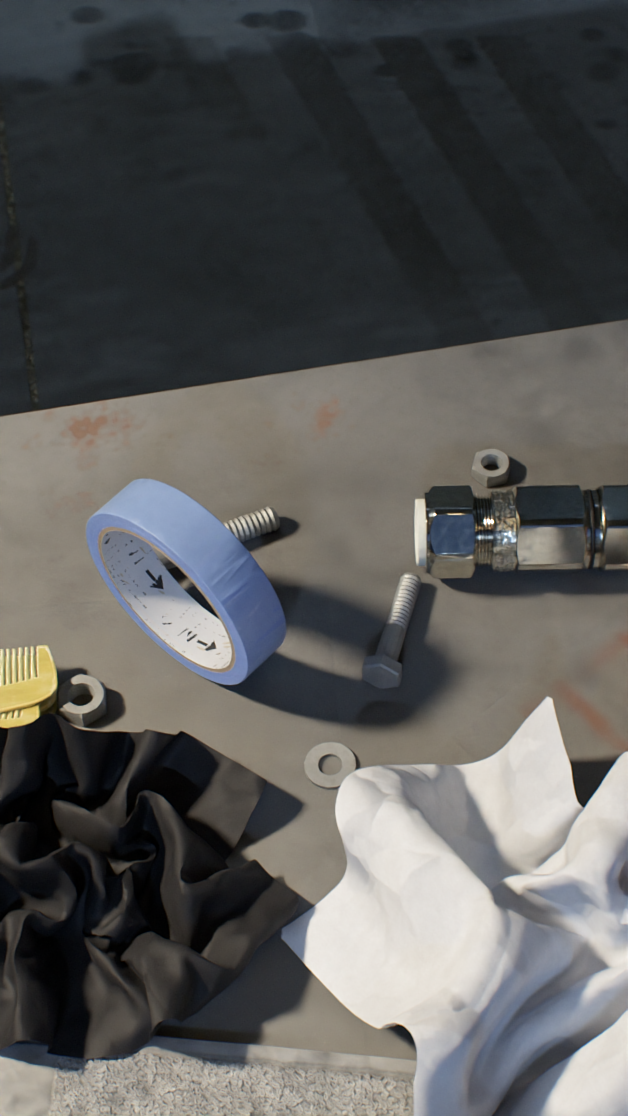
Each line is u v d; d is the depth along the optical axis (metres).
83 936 0.868
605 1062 0.783
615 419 1.024
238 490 1.010
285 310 2.179
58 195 2.289
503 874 0.888
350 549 0.988
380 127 2.326
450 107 2.336
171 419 1.036
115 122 2.348
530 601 0.967
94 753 0.889
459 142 2.305
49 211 2.276
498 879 0.887
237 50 2.402
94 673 0.956
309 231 2.243
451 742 0.927
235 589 0.881
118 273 2.218
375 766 0.883
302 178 2.287
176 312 2.187
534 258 2.204
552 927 0.834
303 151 2.310
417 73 2.368
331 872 0.895
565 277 2.191
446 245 2.220
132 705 0.945
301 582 0.978
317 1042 0.852
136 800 0.893
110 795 0.904
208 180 2.292
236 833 0.901
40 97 2.376
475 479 1.007
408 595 0.960
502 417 1.027
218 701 0.944
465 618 0.963
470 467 1.011
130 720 0.941
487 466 1.011
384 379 1.044
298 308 2.180
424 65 2.375
